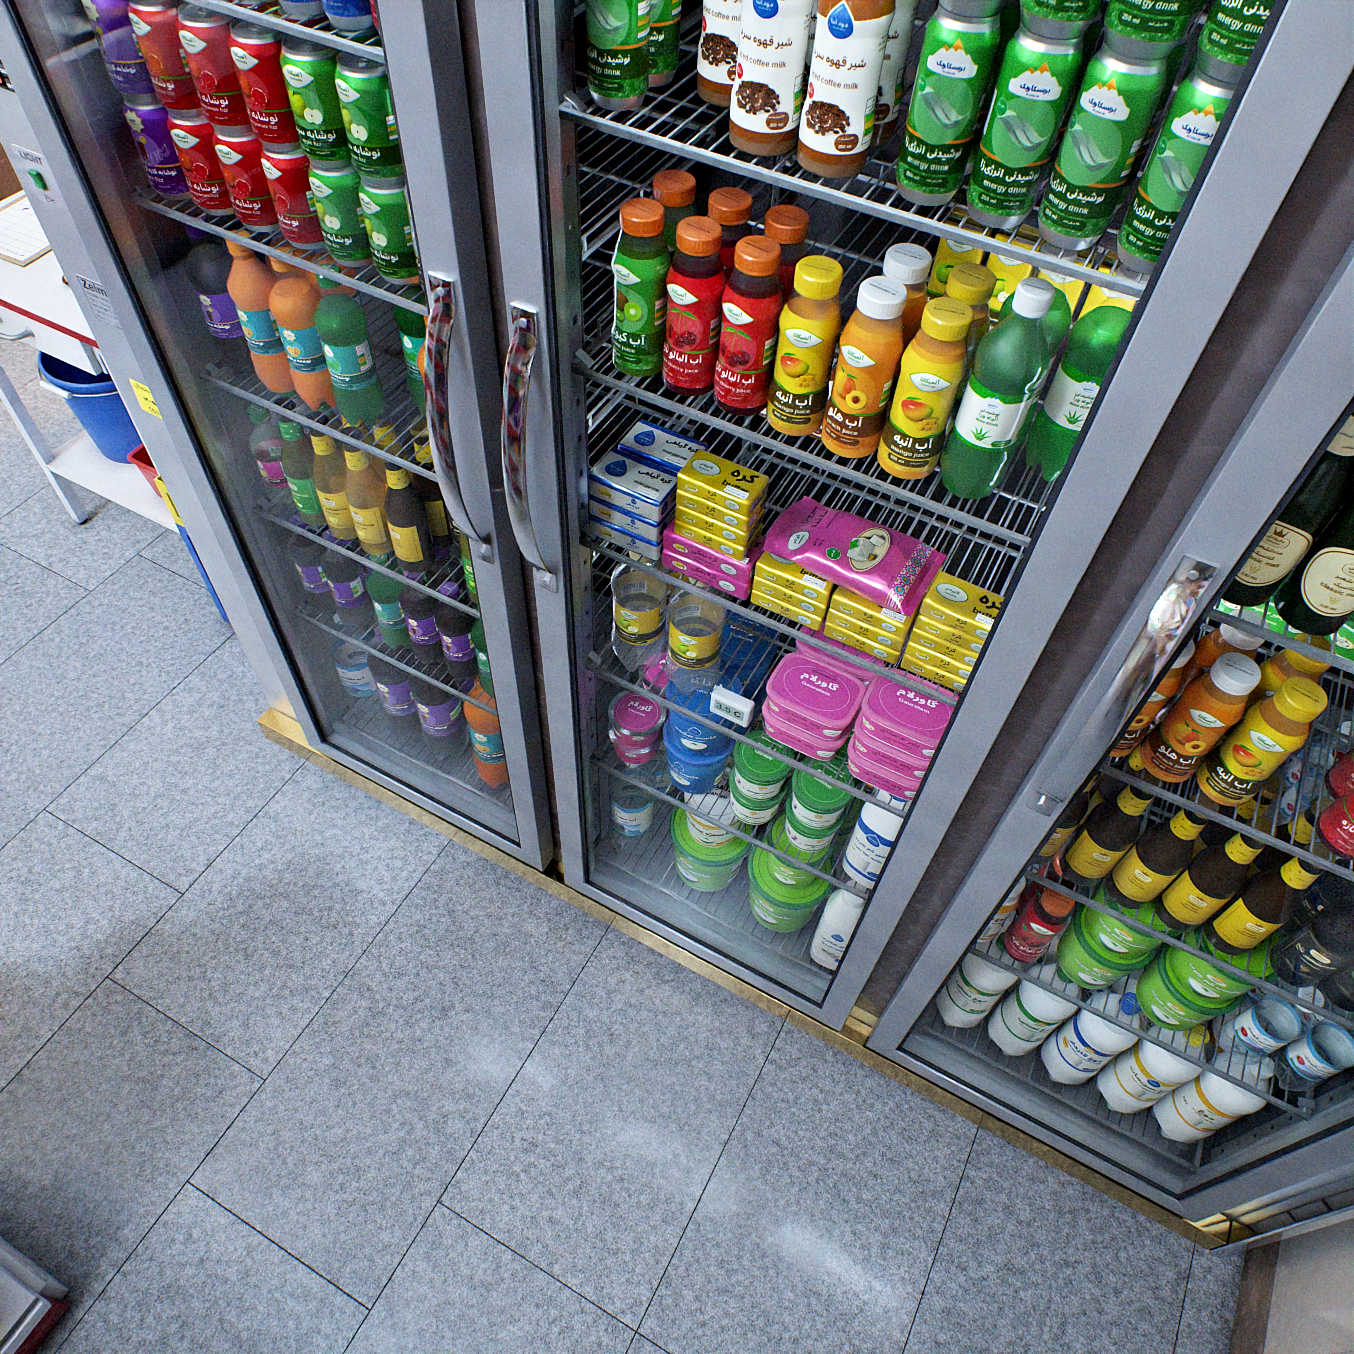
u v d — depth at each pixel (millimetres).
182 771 2334
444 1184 1842
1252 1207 1653
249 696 2468
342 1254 1768
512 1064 1975
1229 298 659
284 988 2044
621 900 1922
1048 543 864
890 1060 1846
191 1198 1810
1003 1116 1751
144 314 1308
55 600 2621
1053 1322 1756
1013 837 1178
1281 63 561
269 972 2062
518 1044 1998
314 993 2041
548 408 1050
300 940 2106
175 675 2496
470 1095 1937
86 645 2539
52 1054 1947
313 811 2288
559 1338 1709
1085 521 830
